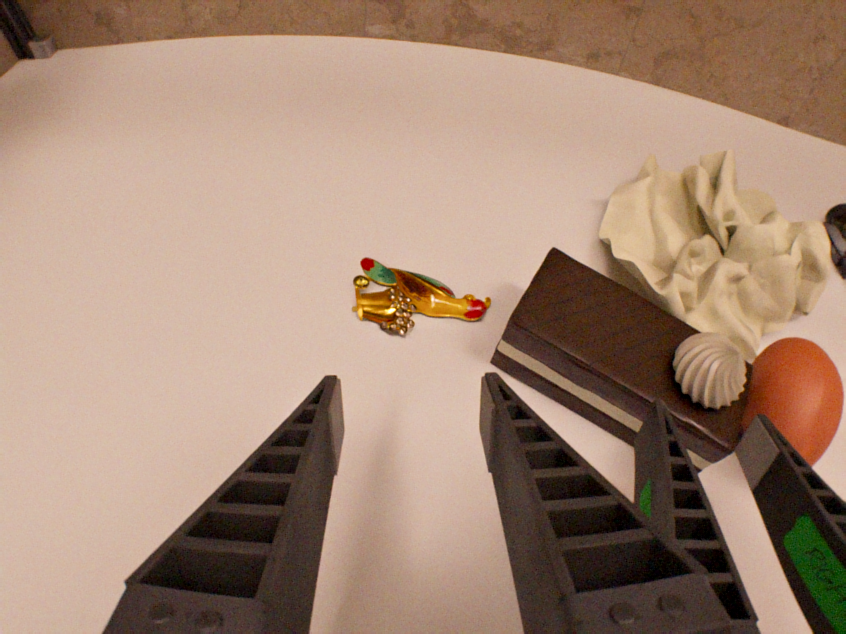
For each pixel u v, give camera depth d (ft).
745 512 0.736
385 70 1.299
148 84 1.222
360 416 0.784
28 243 0.901
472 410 0.805
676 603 0.223
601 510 0.319
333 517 0.698
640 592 0.237
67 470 0.676
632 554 0.285
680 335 0.753
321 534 0.403
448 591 0.655
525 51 1.407
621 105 1.334
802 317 0.984
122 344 0.805
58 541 0.616
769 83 1.342
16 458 0.670
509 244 0.996
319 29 1.375
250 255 0.928
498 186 1.083
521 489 0.351
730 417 0.683
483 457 0.766
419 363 0.841
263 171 1.049
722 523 0.725
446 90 1.268
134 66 1.277
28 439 0.690
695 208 1.055
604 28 1.303
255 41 1.360
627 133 1.257
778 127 1.454
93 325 0.818
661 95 1.410
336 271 0.925
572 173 1.134
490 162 1.123
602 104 1.321
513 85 1.316
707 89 1.416
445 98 1.246
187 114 1.147
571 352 0.718
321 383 0.516
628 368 0.713
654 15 1.234
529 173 1.117
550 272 0.791
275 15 1.328
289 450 0.394
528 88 1.316
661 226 1.055
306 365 0.821
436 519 0.709
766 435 0.557
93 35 1.319
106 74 1.255
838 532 0.406
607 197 1.104
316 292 0.897
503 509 0.421
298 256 0.935
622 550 0.284
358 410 0.789
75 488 0.664
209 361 0.807
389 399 0.803
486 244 0.990
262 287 0.892
